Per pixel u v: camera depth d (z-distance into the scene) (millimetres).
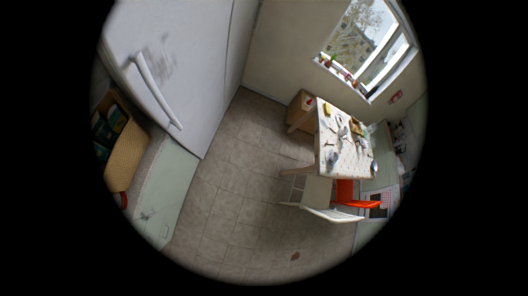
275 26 1022
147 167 248
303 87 1489
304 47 1091
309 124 1504
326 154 694
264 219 856
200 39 373
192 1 227
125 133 170
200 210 743
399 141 805
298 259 523
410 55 452
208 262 370
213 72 633
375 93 1121
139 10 94
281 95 1728
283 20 951
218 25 449
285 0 797
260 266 451
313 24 881
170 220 414
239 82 1647
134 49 127
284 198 1044
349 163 696
